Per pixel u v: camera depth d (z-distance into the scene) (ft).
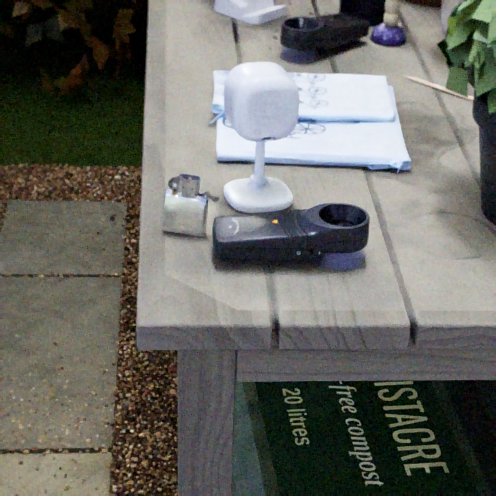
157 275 2.968
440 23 4.744
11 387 7.282
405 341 2.900
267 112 3.122
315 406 5.043
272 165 3.541
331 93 3.918
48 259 8.572
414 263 3.121
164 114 3.788
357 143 3.623
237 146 3.552
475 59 2.978
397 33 4.467
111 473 6.700
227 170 3.489
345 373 3.059
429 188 3.499
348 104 3.849
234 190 3.308
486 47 2.927
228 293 2.924
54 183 9.564
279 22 4.600
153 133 3.663
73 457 6.780
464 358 3.076
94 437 6.946
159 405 7.271
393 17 4.450
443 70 4.313
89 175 9.750
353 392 5.149
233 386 3.041
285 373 3.035
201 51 4.275
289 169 3.529
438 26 4.712
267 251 2.993
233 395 3.058
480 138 3.247
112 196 9.502
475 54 2.979
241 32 4.473
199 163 3.514
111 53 10.436
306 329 2.843
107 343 7.753
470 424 5.097
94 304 8.124
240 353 2.981
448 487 4.674
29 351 7.608
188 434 3.116
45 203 9.269
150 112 3.793
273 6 4.692
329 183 3.473
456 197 3.463
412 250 3.179
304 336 2.854
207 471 3.200
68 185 9.599
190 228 3.130
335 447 4.825
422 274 3.078
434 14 4.831
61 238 8.837
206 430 3.115
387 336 2.884
